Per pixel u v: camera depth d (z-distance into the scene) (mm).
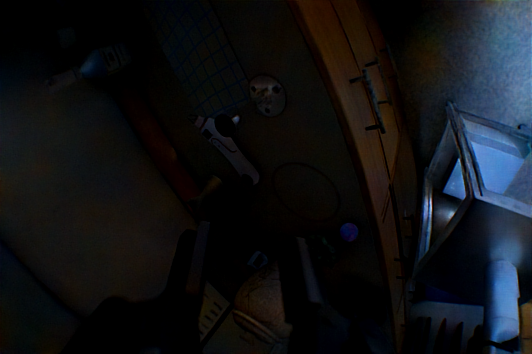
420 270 609
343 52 349
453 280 546
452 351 856
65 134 422
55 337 249
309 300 77
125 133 543
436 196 1127
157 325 56
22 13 296
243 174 457
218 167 547
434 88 824
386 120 544
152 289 568
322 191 399
